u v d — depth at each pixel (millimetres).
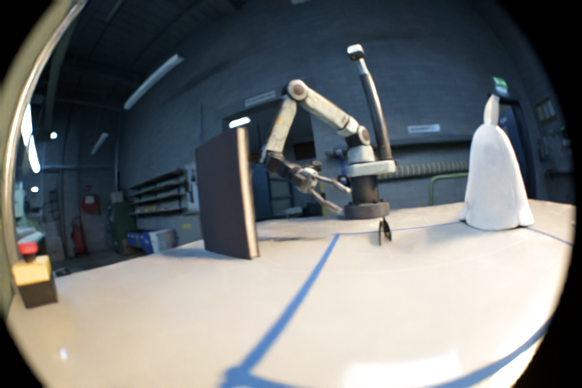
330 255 291
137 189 3930
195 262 315
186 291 196
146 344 91
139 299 162
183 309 154
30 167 1611
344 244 340
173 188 3234
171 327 121
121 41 2258
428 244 237
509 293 50
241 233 320
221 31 2685
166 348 93
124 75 3301
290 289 194
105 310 120
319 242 383
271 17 2244
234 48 2561
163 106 3384
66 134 2796
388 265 207
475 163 237
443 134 1500
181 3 1997
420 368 52
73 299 113
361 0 1598
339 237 400
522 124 762
